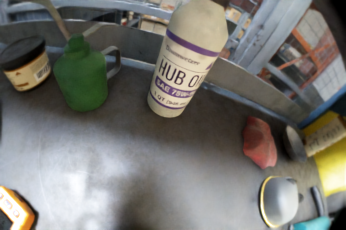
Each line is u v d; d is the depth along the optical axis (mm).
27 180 98
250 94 374
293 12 206
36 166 114
